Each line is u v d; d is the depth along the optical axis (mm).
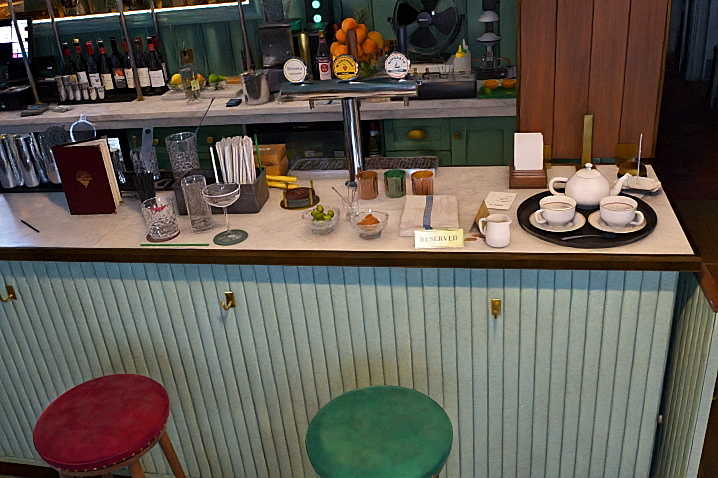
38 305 2109
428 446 1501
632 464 1935
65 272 2025
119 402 1733
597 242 1646
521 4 1909
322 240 1802
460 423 1989
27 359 2231
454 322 1835
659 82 1953
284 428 2140
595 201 1774
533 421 1936
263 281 1895
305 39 2049
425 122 3359
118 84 3978
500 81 3311
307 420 2106
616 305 1714
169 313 2021
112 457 1595
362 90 1966
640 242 1632
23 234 2027
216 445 2236
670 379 1880
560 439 1945
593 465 1964
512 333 1812
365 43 3424
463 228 1789
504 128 3294
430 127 3374
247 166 1945
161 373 2137
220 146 1945
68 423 1672
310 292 1881
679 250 1580
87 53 4260
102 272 1996
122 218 2065
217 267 1904
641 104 1998
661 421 1840
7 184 2372
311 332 1943
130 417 1675
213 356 2058
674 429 1836
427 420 1573
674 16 7583
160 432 1695
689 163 4767
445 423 1578
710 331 1538
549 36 1942
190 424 2213
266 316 1949
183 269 1934
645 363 1775
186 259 1833
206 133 3630
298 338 1962
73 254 1905
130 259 1871
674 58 7517
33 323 2149
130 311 2047
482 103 3230
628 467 1942
